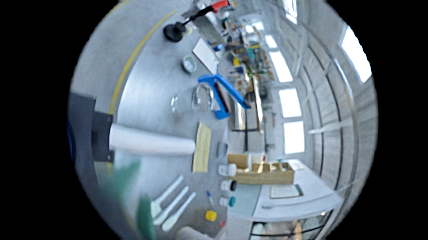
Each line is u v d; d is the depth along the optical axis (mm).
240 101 554
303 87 4128
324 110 2372
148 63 241
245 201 1315
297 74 4181
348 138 939
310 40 1731
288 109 4523
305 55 2621
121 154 151
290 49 4203
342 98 1164
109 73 417
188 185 355
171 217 211
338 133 1471
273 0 1750
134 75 199
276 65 5173
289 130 4328
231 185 548
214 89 537
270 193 1410
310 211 492
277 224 2672
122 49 478
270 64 5307
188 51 436
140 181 181
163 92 312
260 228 2767
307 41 1908
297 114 4230
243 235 779
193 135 442
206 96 337
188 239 168
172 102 343
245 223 863
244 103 553
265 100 5153
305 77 3604
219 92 549
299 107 4217
